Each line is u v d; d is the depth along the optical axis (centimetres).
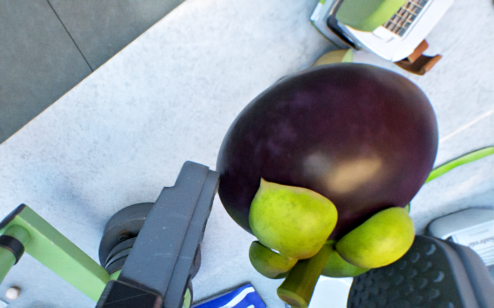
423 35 23.6
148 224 6.0
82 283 35.4
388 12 17.3
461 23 29.0
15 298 57.5
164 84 33.3
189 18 29.2
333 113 5.9
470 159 37.4
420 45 26.8
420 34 23.6
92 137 37.6
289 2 28.2
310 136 6.1
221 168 8.2
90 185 42.4
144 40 30.5
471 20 28.8
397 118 5.8
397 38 24.0
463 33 29.5
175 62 31.8
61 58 105.0
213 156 38.9
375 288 8.5
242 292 54.8
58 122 36.4
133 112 35.4
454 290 6.1
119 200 44.0
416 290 7.1
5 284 58.0
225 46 30.7
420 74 29.5
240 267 53.1
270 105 6.7
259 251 7.8
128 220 40.9
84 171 40.9
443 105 34.0
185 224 6.0
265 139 6.6
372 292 8.6
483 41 29.9
